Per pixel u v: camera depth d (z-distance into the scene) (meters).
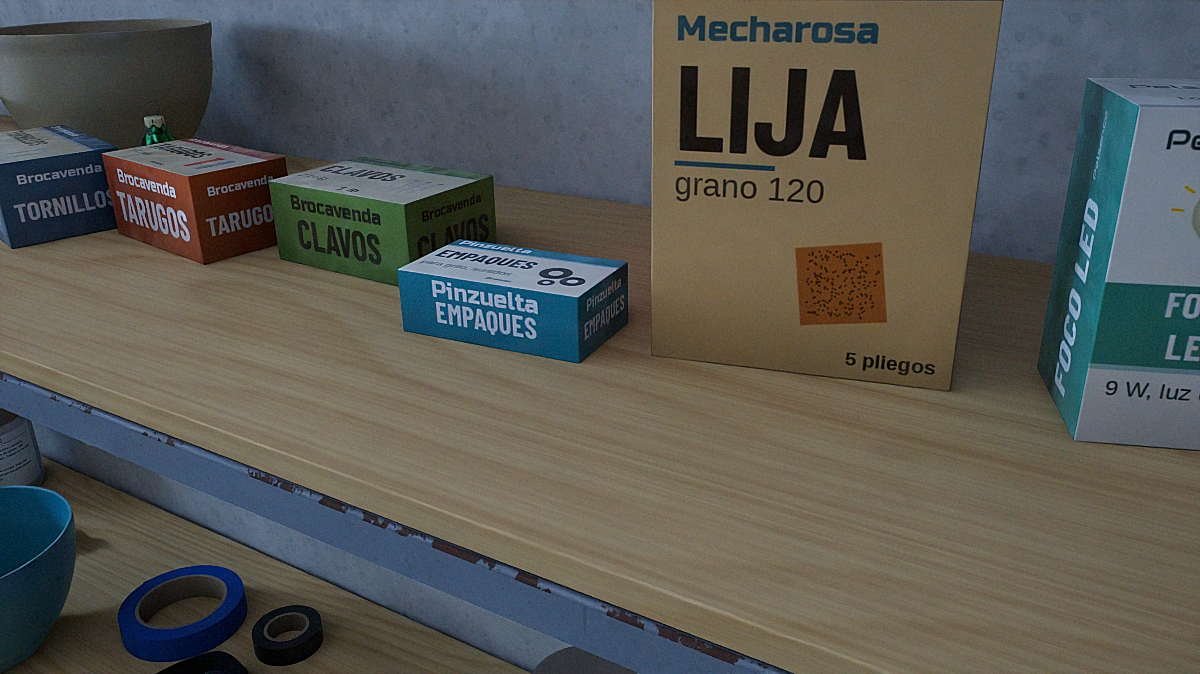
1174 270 0.306
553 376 0.390
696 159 0.369
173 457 0.373
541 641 0.854
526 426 0.351
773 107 0.353
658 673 0.271
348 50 0.739
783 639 0.246
